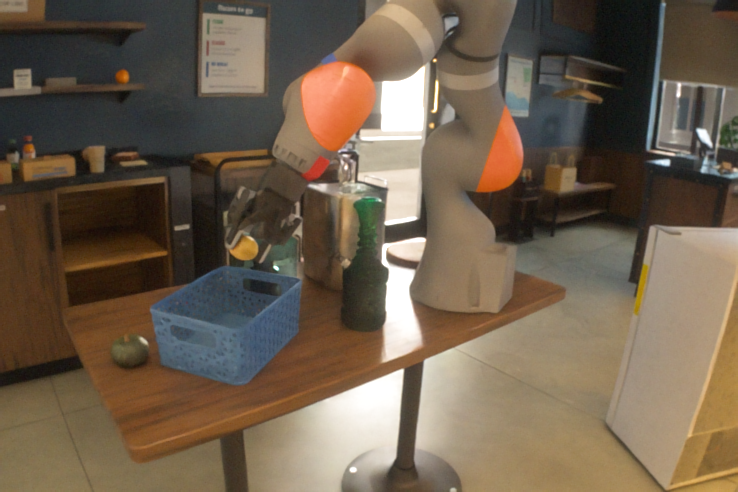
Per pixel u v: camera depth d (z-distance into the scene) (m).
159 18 2.496
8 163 1.823
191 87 2.718
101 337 1.014
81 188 2.020
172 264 2.380
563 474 1.733
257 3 2.807
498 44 1.005
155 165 2.283
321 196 1.306
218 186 2.441
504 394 2.259
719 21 4.458
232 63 2.824
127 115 2.532
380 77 0.948
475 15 0.942
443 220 1.240
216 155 2.806
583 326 2.979
